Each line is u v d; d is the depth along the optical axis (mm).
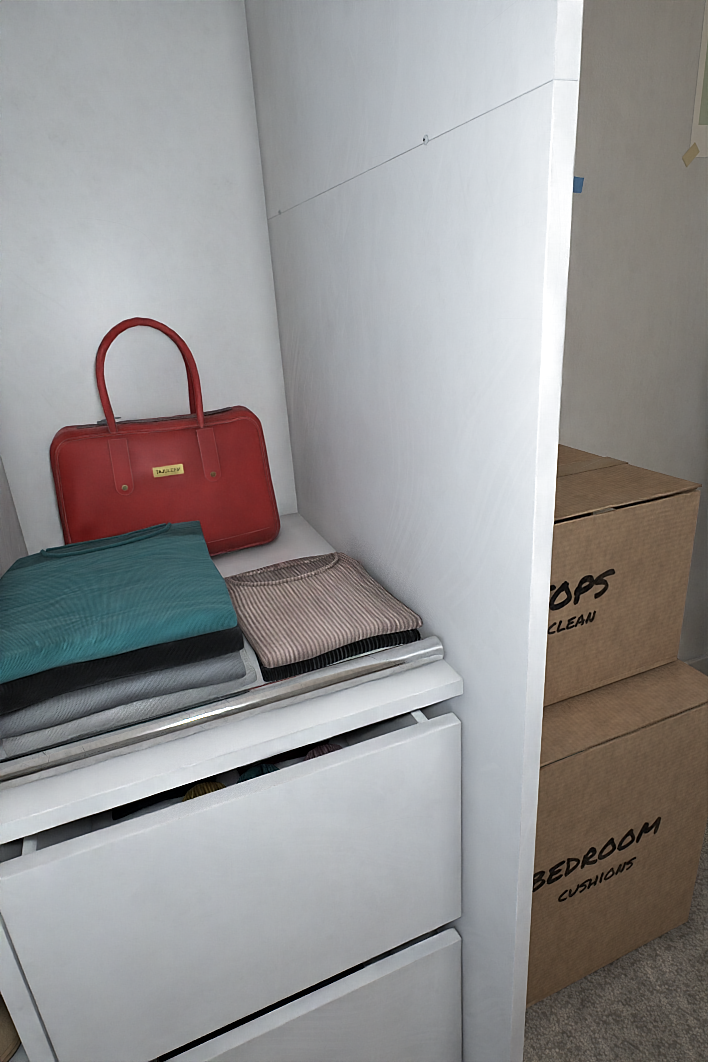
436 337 513
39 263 813
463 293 464
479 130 409
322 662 614
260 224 899
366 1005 693
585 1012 974
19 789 491
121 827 511
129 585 605
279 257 879
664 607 939
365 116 555
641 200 1159
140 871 519
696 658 1670
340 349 725
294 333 883
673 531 894
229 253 896
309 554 891
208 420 844
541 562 452
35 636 532
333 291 710
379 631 637
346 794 580
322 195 685
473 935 691
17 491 889
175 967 567
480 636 542
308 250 762
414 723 665
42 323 835
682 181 1180
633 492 873
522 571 462
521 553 459
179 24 788
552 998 996
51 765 491
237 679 588
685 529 902
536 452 419
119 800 490
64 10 742
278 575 758
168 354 908
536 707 500
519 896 574
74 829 710
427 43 445
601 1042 935
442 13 422
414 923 679
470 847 652
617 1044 931
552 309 387
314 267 753
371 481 714
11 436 864
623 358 1261
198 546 704
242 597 714
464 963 735
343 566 774
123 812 834
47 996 523
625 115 1091
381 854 624
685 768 937
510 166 388
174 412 937
